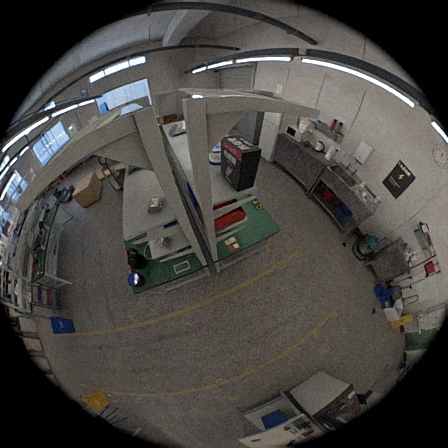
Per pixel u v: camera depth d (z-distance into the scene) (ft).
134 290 3.118
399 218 3.790
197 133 0.819
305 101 6.180
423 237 1.975
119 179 8.210
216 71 10.791
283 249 6.653
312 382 2.408
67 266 5.151
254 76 7.917
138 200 1.831
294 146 7.779
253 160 1.549
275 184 9.276
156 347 3.887
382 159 3.792
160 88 10.868
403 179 2.934
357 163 5.494
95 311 4.204
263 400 2.360
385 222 4.835
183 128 3.011
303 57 1.612
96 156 13.116
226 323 4.776
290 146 8.086
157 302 5.069
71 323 3.145
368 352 2.632
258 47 4.791
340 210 6.922
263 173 9.906
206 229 2.070
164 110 14.026
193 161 1.032
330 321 4.475
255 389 2.846
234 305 5.213
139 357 3.415
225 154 1.718
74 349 2.231
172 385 2.796
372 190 5.202
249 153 1.424
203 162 1.061
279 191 8.903
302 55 1.557
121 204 8.015
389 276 4.068
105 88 6.628
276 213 7.870
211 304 5.210
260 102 0.770
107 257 5.954
